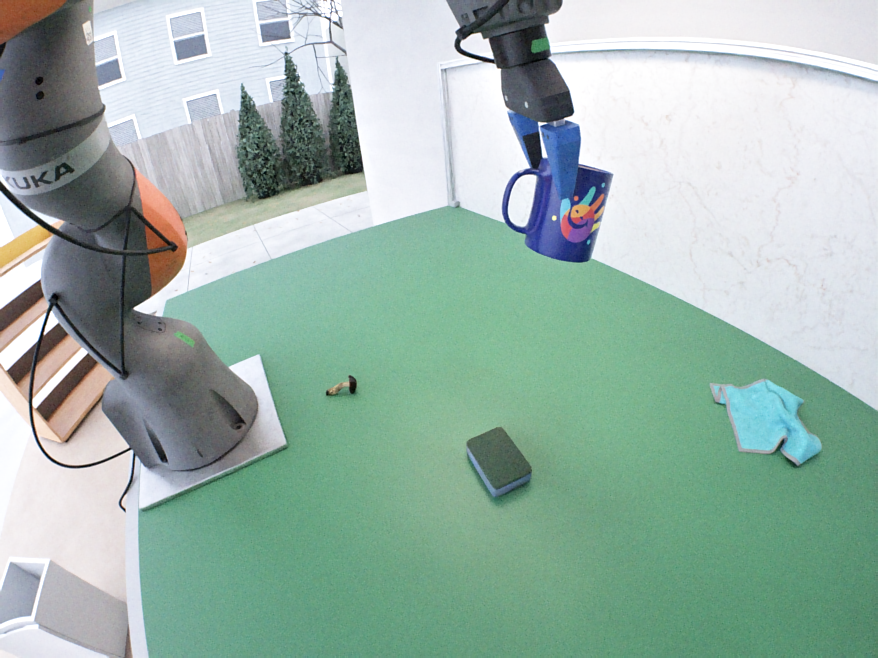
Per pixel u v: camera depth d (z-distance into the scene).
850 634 0.185
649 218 0.844
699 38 0.507
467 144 1.365
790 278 0.574
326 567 0.401
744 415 0.519
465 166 1.438
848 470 0.372
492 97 1.135
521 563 0.393
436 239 1.278
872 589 0.212
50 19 0.136
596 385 0.636
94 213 0.287
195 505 0.471
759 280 0.641
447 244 1.231
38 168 0.197
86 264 0.331
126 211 0.323
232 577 0.380
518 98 0.289
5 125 0.152
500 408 0.616
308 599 0.364
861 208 0.393
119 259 0.359
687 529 0.388
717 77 0.539
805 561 0.293
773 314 0.633
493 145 1.242
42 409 1.620
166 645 0.284
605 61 0.740
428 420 0.607
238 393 0.597
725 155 0.606
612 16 0.797
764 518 0.366
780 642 0.226
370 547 0.426
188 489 0.488
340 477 0.521
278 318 0.924
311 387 0.694
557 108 0.254
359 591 0.375
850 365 0.489
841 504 0.333
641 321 0.783
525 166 1.155
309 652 0.308
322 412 0.637
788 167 0.497
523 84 0.259
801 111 0.426
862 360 0.462
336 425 0.610
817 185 0.458
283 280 1.119
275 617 0.341
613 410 0.582
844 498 0.338
